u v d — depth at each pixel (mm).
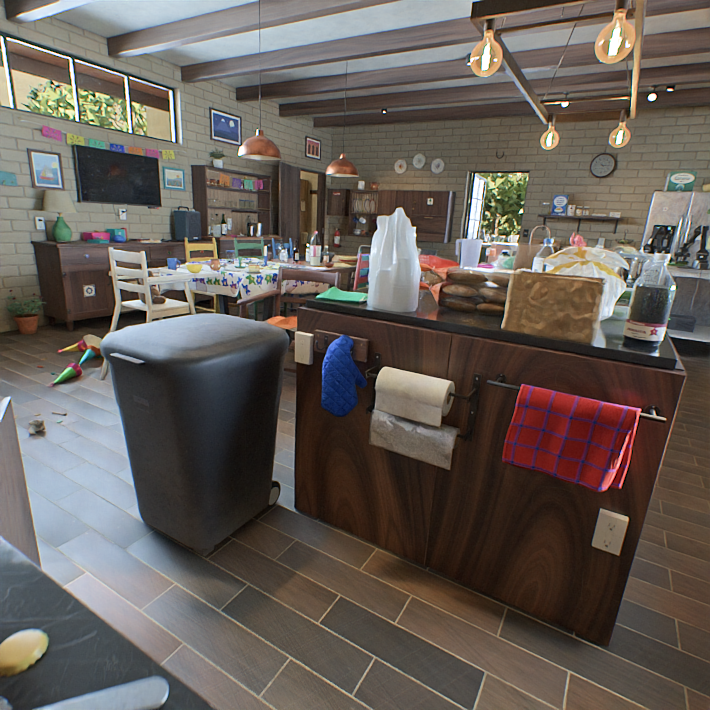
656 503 2121
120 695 270
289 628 1369
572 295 1231
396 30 4013
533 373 1293
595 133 6197
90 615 330
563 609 1408
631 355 1176
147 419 1506
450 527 1552
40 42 4158
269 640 1327
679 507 2100
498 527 1459
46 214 4444
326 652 1300
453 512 1533
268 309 3871
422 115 6742
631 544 1261
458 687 1222
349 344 1507
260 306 6238
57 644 307
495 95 5363
